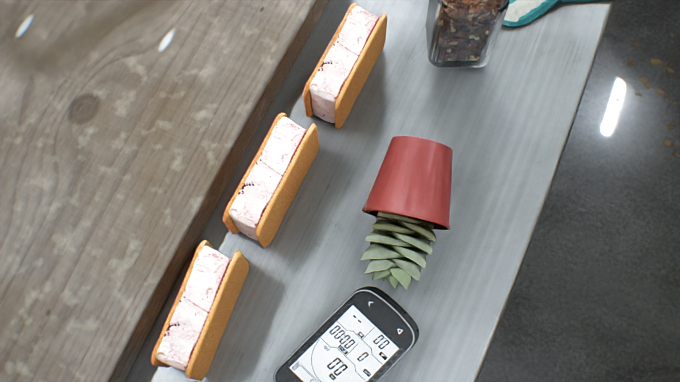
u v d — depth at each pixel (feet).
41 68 1.437
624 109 4.616
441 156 1.281
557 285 4.196
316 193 1.434
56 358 1.225
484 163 1.455
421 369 1.309
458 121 1.489
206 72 1.431
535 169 1.450
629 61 4.743
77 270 1.284
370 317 1.283
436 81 1.523
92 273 1.282
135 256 1.294
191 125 1.389
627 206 4.371
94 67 1.439
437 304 1.352
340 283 1.368
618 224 4.329
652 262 4.239
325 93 1.359
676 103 4.634
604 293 4.174
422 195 1.248
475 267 1.378
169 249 1.299
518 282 4.205
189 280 1.225
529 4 1.586
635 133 4.553
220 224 1.411
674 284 4.187
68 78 1.431
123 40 1.462
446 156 1.292
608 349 4.053
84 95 1.416
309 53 1.550
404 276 1.277
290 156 1.311
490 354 4.054
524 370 4.018
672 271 4.217
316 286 1.366
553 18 1.583
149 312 1.282
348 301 1.294
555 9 1.592
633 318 4.117
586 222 4.336
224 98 1.409
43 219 1.320
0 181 1.349
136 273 1.283
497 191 1.433
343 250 1.391
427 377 1.303
